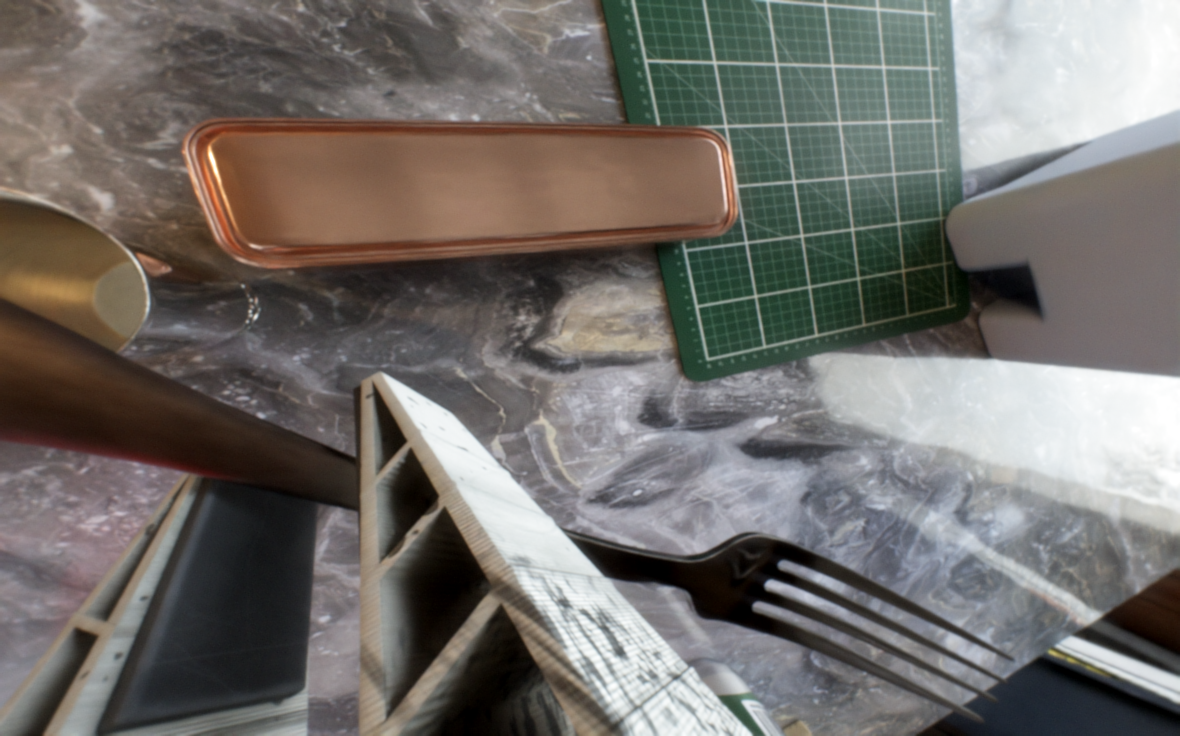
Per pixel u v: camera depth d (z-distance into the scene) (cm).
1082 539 44.1
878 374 31.3
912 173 29.5
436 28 19.3
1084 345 28.6
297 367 19.2
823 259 27.9
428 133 15.9
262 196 14.6
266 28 17.3
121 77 16.1
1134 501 46.7
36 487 16.8
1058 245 26.1
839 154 27.3
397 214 15.9
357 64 18.5
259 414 19.0
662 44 22.6
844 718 35.1
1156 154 21.3
